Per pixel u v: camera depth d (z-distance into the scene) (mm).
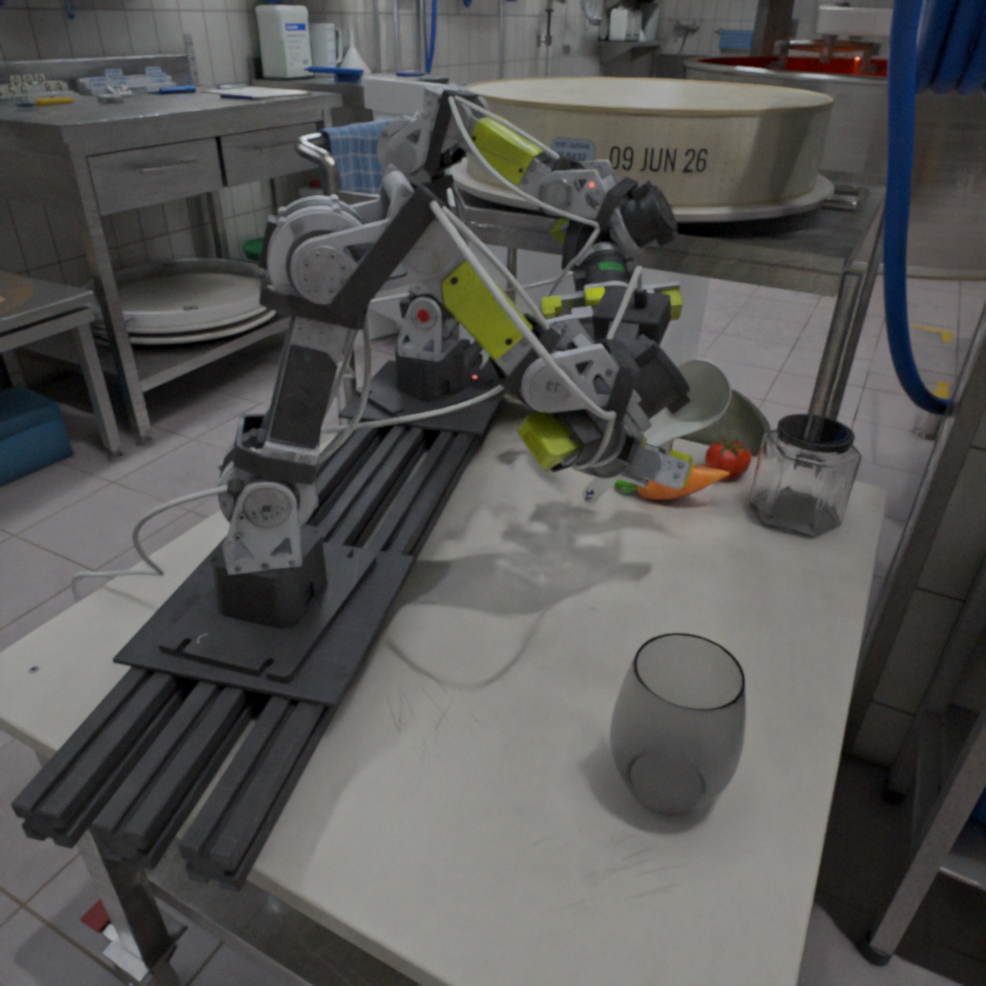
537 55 5269
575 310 887
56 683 695
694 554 878
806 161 1164
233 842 521
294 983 830
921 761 1122
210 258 3244
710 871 551
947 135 3698
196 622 685
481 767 625
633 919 521
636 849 565
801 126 1115
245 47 3116
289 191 3546
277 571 657
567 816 588
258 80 3161
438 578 834
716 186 1099
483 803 597
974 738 863
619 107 1048
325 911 524
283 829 575
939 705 1193
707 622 780
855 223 1209
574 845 567
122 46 2659
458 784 611
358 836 571
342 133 1345
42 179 2104
